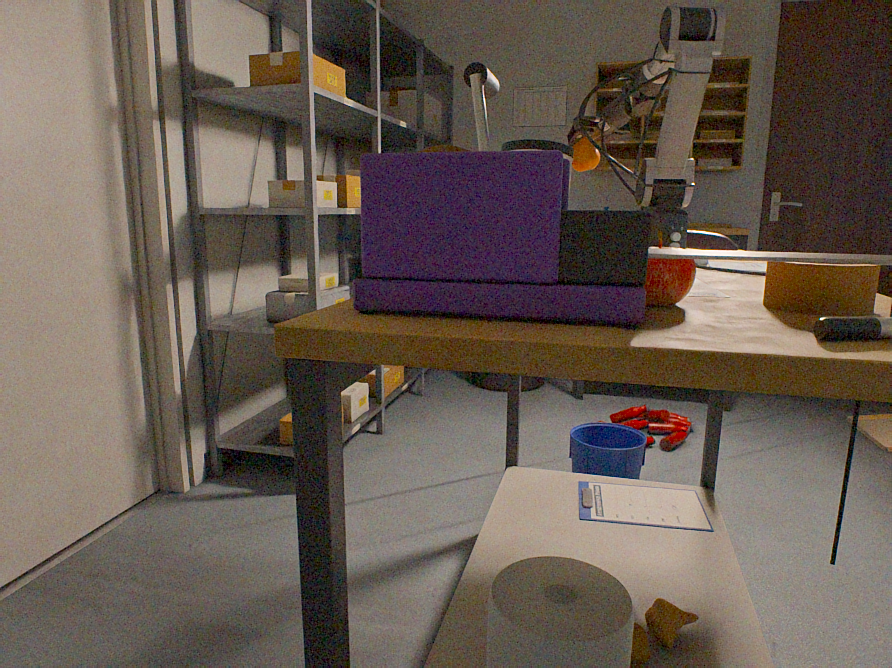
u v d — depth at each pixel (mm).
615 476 1885
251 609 1521
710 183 3311
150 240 1972
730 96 3195
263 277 2554
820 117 3127
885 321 486
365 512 2018
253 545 1813
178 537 1851
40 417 1669
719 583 1268
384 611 1519
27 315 1613
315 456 558
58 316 1707
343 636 614
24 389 1616
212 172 2185
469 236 549
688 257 519
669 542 1428
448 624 1142
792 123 3166
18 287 1582
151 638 1411
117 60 1851
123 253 1927
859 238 3187
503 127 3540
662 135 1107
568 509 1586
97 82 1784
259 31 2410
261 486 2200
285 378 2782
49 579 1629
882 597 1568
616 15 3270
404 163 552
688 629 1128
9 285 1557
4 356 1555
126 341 1961
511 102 3501
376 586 1620
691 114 1065
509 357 489
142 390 2043
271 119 2518
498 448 2565
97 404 1860
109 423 1911
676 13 1007
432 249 560
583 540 1437
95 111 1785
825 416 2973
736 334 508
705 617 1161
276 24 2474
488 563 1342
